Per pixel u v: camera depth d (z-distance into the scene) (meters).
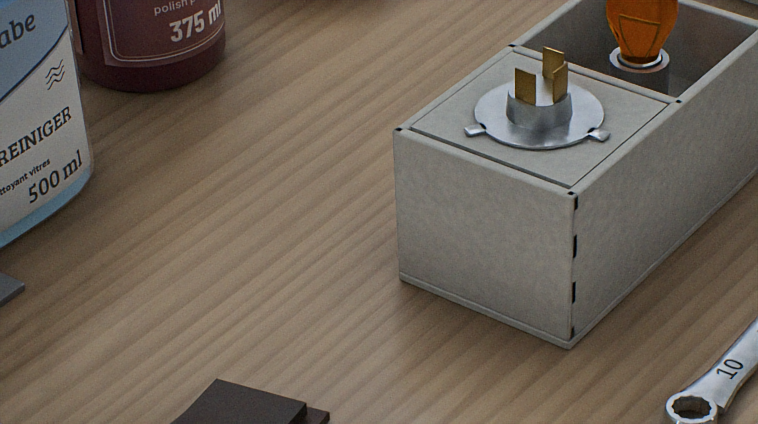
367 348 0.652
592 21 0.720
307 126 0.763
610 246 0.643
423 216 0.655
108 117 0.774
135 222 0.715
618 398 0.627
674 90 0.715
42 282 0.688
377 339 0.656
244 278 0.686
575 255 0.624
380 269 0.687
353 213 0.715
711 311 0.661
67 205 0.726
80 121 0.714
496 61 0.675
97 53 0.777
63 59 0.692
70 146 0.710
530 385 0.634
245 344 0.656
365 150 0.748
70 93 0.702
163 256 0.698
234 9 0.840
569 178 0.616
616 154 0.626
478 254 0.649
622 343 0.650
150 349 0.656
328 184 0.731
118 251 0.701
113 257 0.699
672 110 0.645
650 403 0.625
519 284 0.644
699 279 0.676
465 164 0.629
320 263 0.691
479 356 0.647
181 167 0.743
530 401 0.628
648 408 0.623
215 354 0.653
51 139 0.699
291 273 0.687
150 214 0.719
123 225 0.714
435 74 0.791
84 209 0.723
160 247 0.702
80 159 0.720
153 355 0.653
